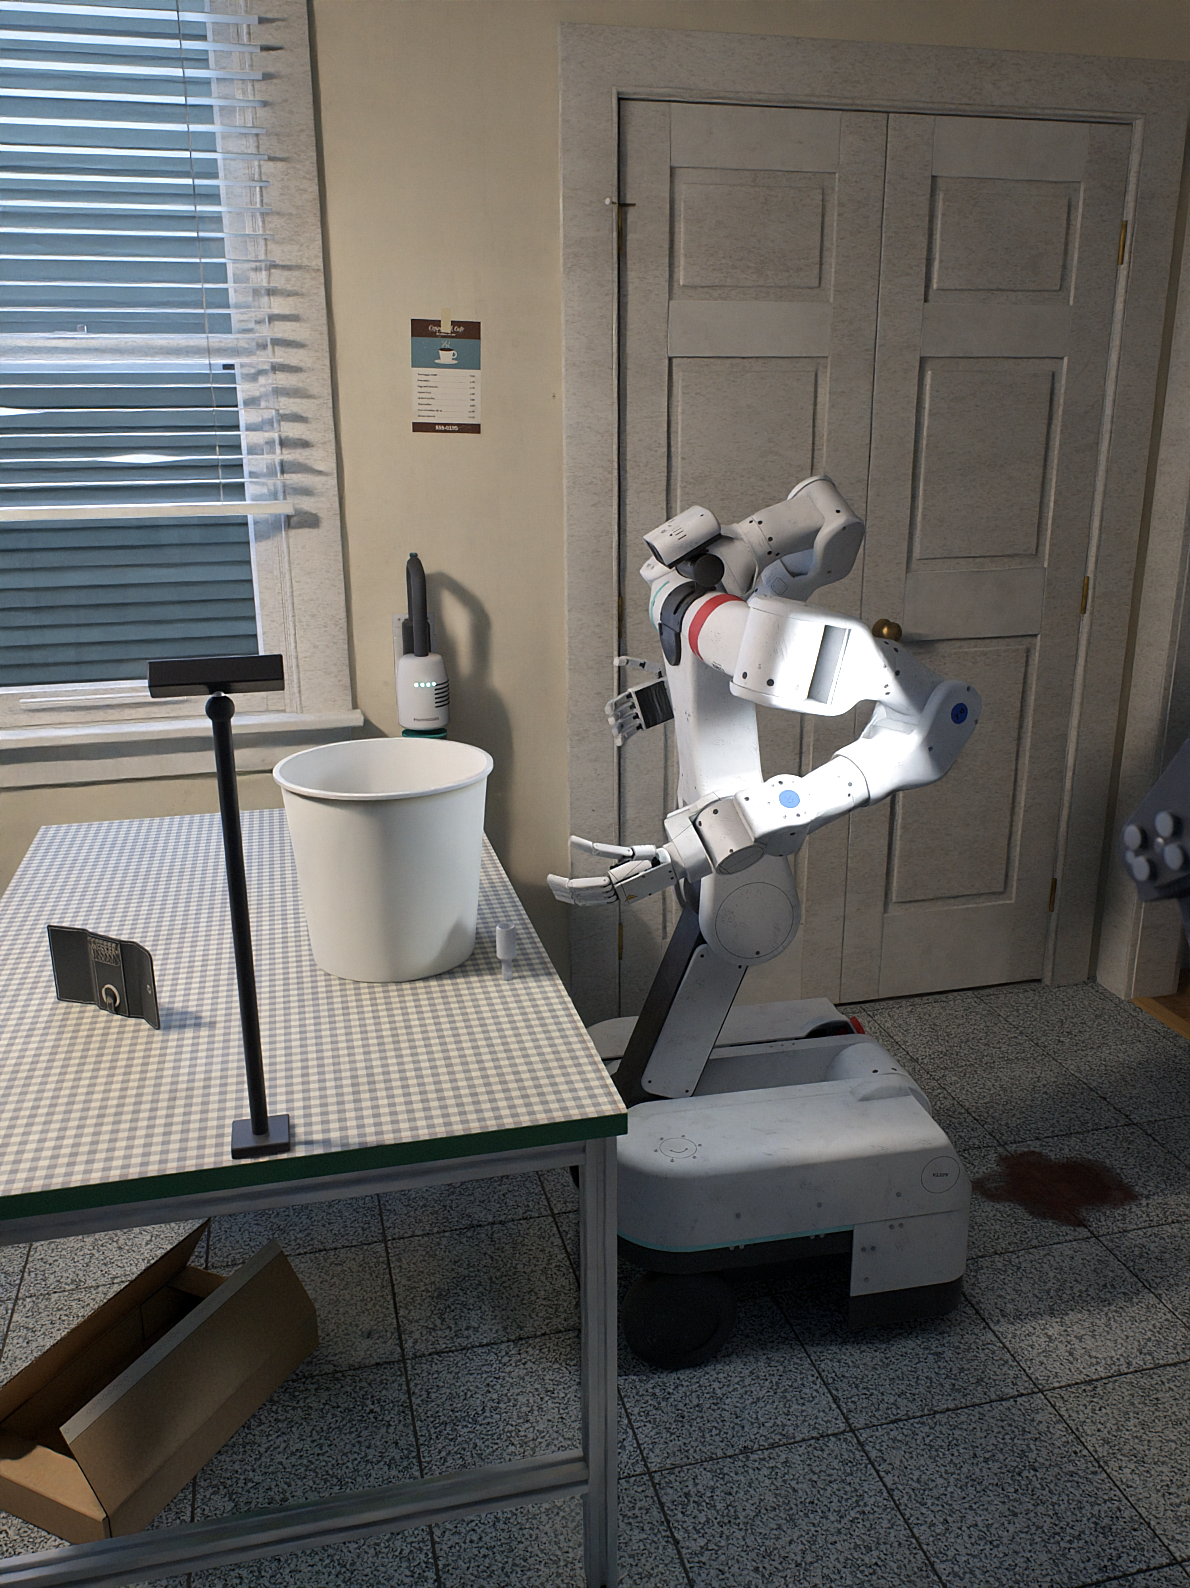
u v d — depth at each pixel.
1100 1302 2.161
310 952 1.834
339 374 2.518
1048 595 3.039
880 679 1.731
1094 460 2.968
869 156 2.646
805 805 1.709
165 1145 1.353
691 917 2.060
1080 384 2.905
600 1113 1.407
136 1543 1.460
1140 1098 2.796
